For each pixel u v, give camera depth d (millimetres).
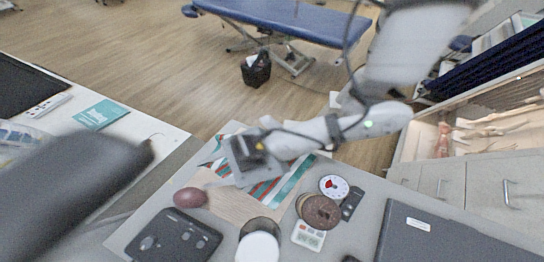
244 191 372
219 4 1419
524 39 767
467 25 1637
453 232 328
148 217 349
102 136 61
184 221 319
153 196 372
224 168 379
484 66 886
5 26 2345
